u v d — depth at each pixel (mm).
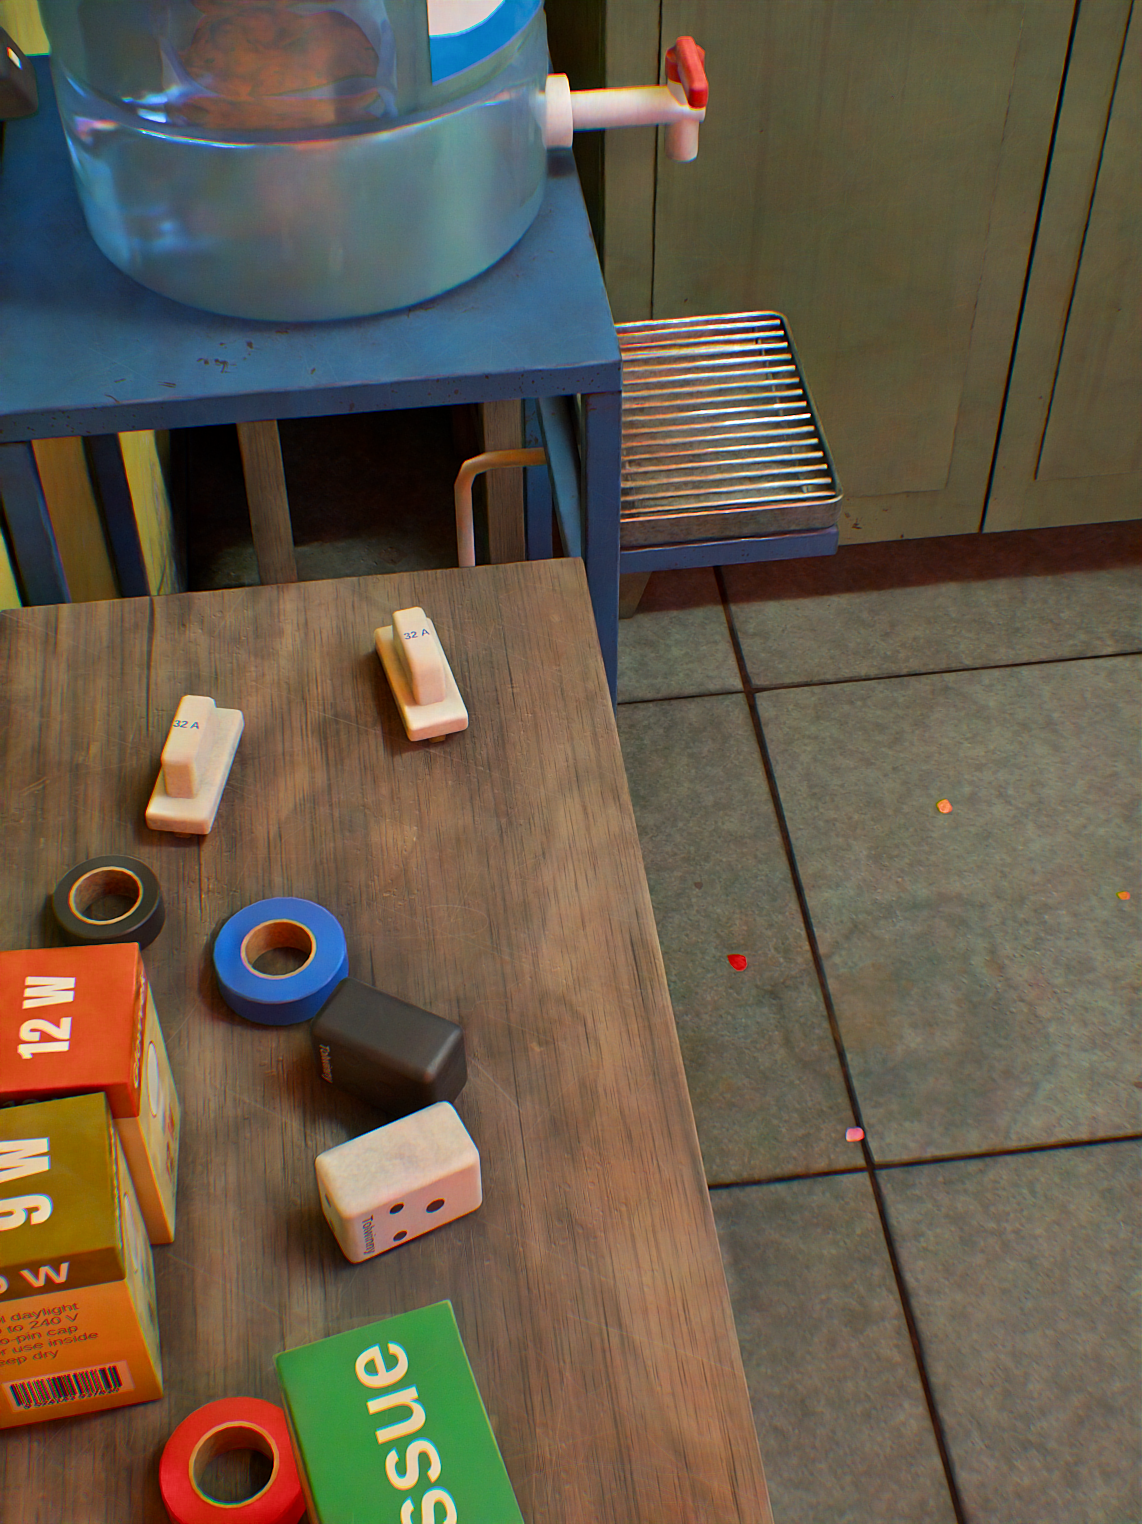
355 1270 854
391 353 1121
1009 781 2093
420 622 1039
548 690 1068
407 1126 850
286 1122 901
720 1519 786
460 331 1134
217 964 933
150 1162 818
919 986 1929
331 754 1040
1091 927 1973
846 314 1950
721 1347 832
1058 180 1875
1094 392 2057
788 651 2214
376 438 2445
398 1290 848
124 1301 760
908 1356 1690
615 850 999
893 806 2072
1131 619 2244
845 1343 1697
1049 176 1871
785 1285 1731
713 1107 1844
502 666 1080
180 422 1108
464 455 2412
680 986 1930
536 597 1113
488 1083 913
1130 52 1788
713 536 1322
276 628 1098
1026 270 1955
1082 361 2027
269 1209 873
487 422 2060
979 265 1929
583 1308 843
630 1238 864
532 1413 814
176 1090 911
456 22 1036
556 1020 935
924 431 2065
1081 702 2164
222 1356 830
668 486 1355
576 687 1070
